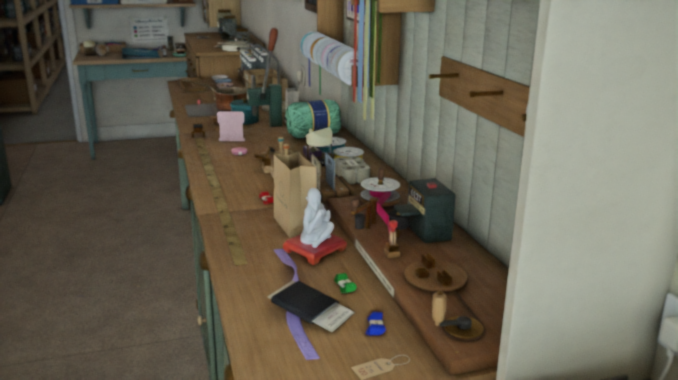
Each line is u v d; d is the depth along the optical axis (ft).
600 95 2.570
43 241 11.640
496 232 4.656
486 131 4.659
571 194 2.699
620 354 3.129
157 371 8.124
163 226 12.331
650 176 2.795
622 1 2.452
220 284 4.281
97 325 9.090
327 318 3.837
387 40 6.026
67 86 24.420
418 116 5.817
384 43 6.027
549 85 2.483
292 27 10.532
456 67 4.960
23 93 20.147
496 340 3.535
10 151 16.670
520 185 2.674
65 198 13.628
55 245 11.492
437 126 5.450
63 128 18.825
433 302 3.490
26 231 12.036
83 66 15.257
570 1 2.385
